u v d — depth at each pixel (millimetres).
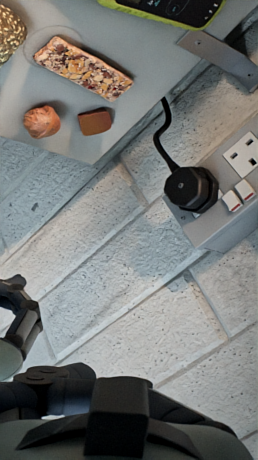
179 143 727
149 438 161
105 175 821
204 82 713
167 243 708
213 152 624
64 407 235
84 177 855
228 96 679
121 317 739
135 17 597
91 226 820
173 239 702
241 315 605
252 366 579
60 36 602
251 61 651
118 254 768
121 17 594
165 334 678
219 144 679
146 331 702
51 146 730
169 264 698
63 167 897
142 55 640
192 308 657
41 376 244
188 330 654
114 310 750
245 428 565
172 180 626
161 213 726
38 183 936
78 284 813
